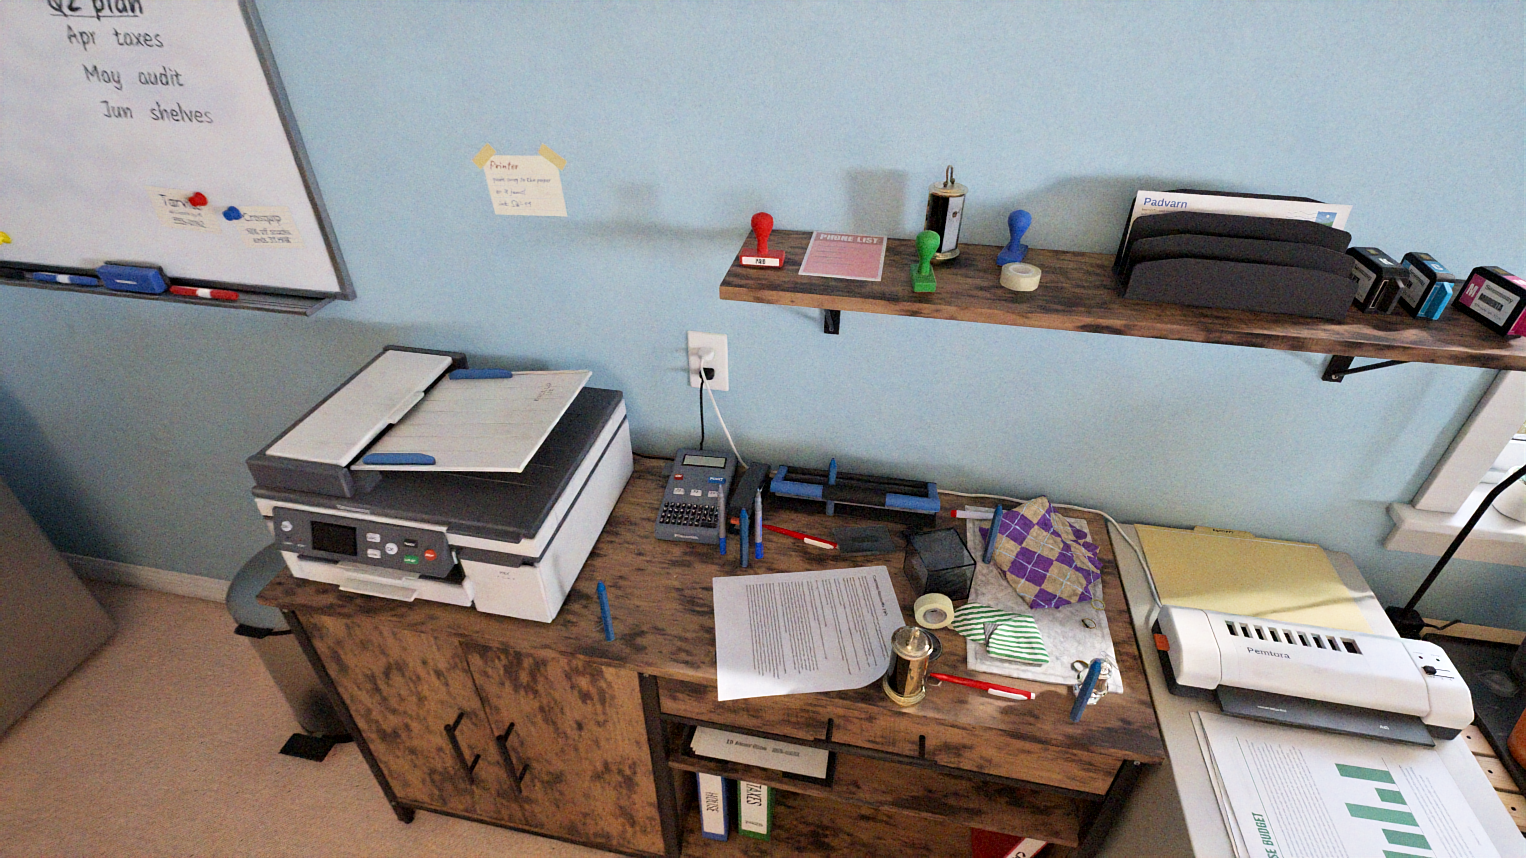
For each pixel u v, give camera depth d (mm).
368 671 1238
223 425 1657
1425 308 874
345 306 1390
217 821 1583
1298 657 975
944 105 985
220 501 1824
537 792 1368
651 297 1245
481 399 1167
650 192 1139
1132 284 918
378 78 1122
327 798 1622
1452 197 928
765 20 970
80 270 1449
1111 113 951
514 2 1020
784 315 1214
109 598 2086
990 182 1030
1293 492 1211
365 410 1124
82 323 1560
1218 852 847
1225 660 978
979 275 990
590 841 1443
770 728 1095
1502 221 932
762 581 1156
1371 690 946
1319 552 1228
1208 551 1230
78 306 1533
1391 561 1249
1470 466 1108
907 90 984
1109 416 1200
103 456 1815
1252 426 1159
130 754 1707
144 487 1855
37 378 1694
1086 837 1089
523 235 1226
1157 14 882
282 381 1539
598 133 1102
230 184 1269
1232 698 970
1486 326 867
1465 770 925
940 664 1031
